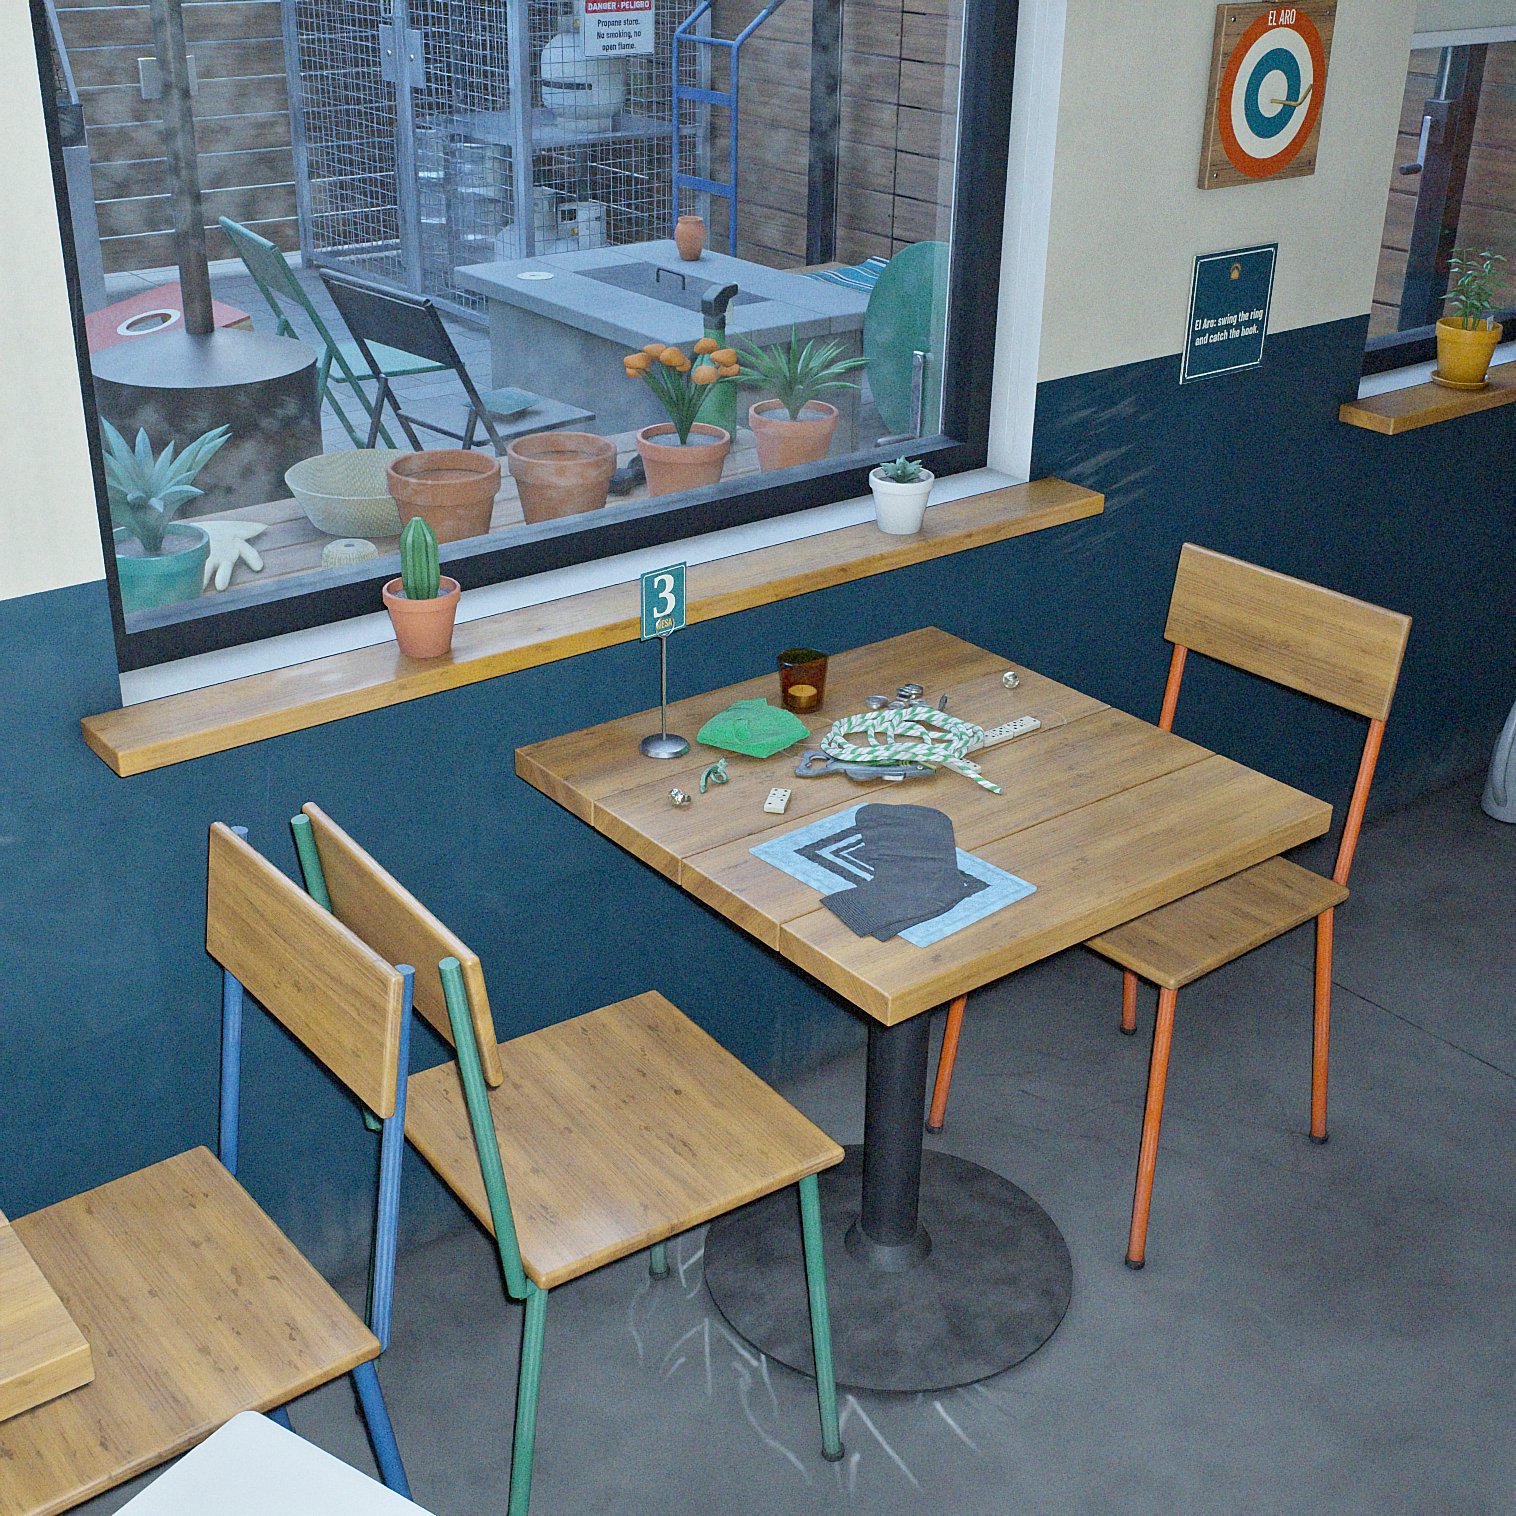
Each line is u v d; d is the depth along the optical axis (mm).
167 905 2266
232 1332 1891
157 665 2249
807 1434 2399
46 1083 2250
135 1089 2327
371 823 2404
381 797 2400
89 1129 2307
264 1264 1980
